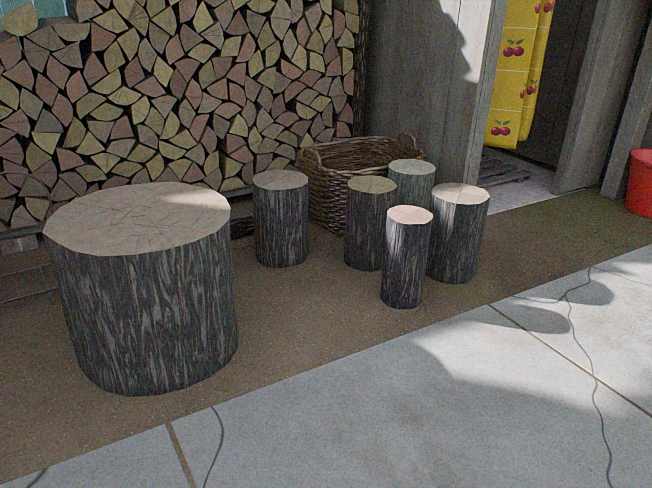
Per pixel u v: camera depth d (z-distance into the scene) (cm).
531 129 288.1
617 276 184.9
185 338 125.4
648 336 154.3
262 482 107.3
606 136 246.9
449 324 157.1
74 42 171.4
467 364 141.2
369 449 115.3
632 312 165.2
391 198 174.3
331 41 216.0
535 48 202.7
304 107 223.8
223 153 221.4
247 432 118.7
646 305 168.9
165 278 115.2
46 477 107.1
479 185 249.2
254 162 224.9
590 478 110.1
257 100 210.5
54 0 204.2
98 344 122.0
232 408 125.1
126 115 188.3
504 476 110.0
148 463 110.7
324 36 213.8
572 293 174.2
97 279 112.5
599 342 151.2
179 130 203.0
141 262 111.5
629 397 131.6
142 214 128.0
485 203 167.6
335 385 132.8
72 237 116.4
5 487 104.8
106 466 109.8
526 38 194.5
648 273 187.3
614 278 183.6
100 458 111.5
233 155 215.4
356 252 182.3
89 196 137.1
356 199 173.6
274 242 180.0
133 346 120.9
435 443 117.2
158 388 127.7
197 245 117.2
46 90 172.5
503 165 275.8
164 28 181.9
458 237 169.6
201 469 109.7
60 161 182.8
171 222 124.4
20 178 178.6
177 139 201.0
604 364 142.6
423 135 227.4
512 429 121.4
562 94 267.1
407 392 131.3
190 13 184.9
